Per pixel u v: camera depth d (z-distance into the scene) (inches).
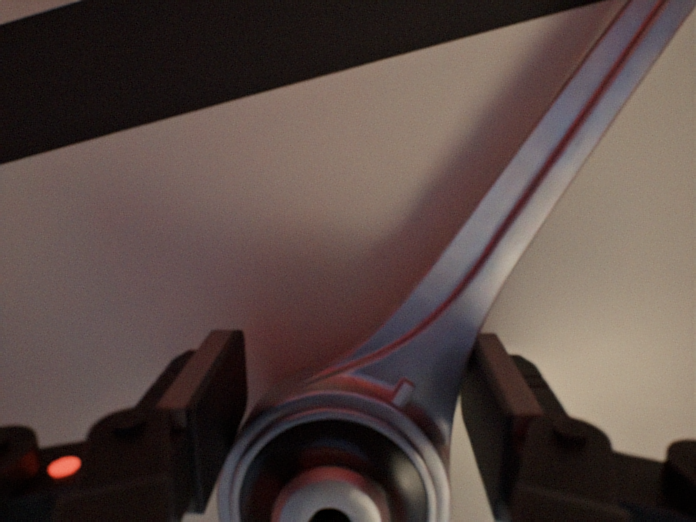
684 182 5.07
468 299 4.32
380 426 4.20
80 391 5.53
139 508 2.24
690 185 5.07
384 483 4.16
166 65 5.16
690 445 2.98
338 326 5.34
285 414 4.29
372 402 4.25
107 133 5.25
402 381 4.36
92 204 5.33
